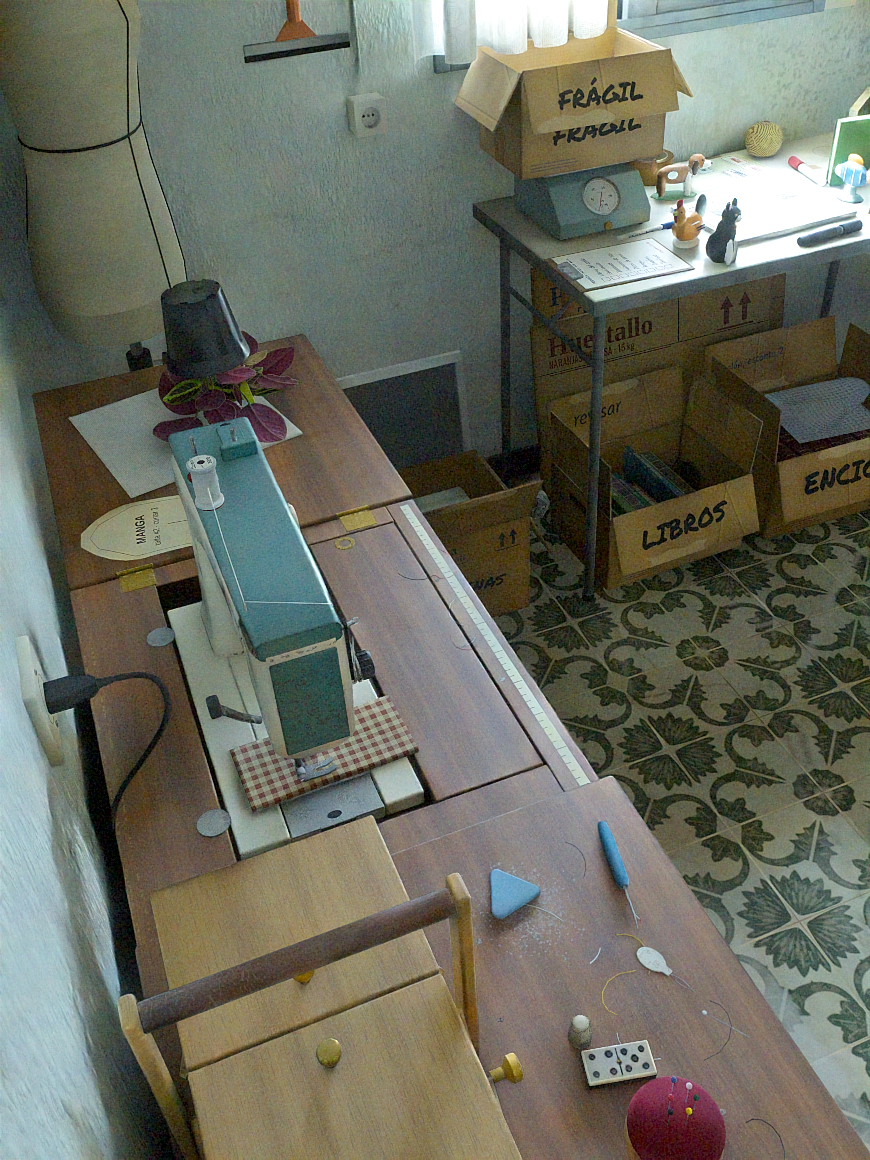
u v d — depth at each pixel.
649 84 1.949
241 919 0.735
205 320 1.436
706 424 2.457
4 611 0.841
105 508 1.395
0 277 1.994
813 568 2.397
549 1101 0.754
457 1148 0.611
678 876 0.892
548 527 2.567
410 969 0.699
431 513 2.009
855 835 1.837
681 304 2.560
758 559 2.431
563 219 2.024
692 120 2.344
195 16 1.862
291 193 2.107
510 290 2.281
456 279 2.355
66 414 1.593
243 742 1.062
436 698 1.095
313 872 0.762
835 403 2.517
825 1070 1.529
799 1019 1.589
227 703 1.105
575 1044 0.780
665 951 0.839
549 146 1.981
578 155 2.012
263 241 2.142
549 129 1.912
